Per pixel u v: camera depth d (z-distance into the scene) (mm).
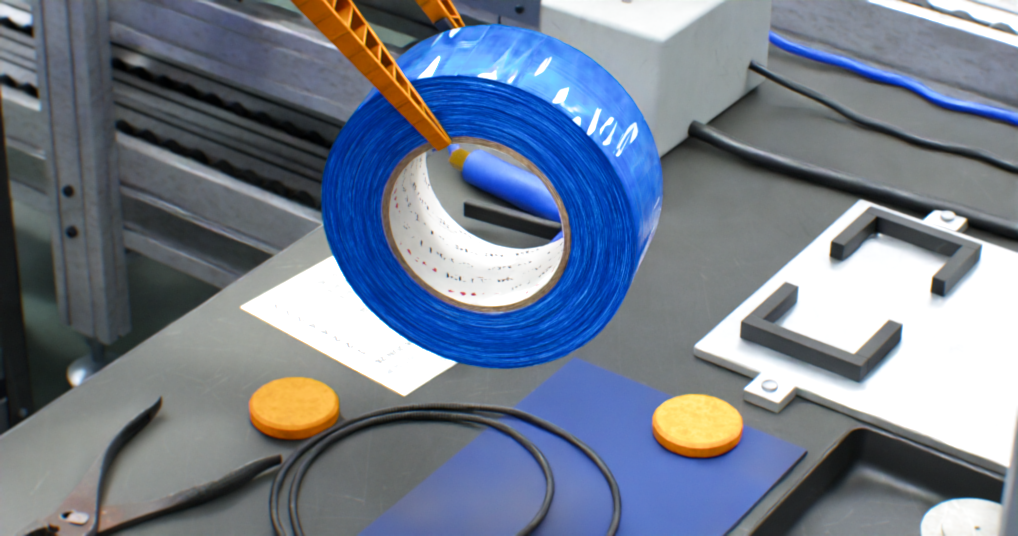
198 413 1318
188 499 1236
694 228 1524
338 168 963
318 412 1307
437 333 990
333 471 1276
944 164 1616
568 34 1583
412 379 1357
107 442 1289
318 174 2485
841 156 1619
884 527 1249
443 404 1330
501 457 1290
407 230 985
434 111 939
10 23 2779
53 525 1204
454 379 1360
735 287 1463
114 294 2574
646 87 1564
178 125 2570
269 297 1427
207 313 1409
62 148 2488
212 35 2343
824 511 1259
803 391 1355
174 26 2370
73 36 2403
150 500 1235
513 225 1497
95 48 2423
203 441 1294
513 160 1594
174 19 2365
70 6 2394
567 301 966
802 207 1554
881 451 1284
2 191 2223
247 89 2650
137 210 2521
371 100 944
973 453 1304
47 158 2510
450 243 1008
